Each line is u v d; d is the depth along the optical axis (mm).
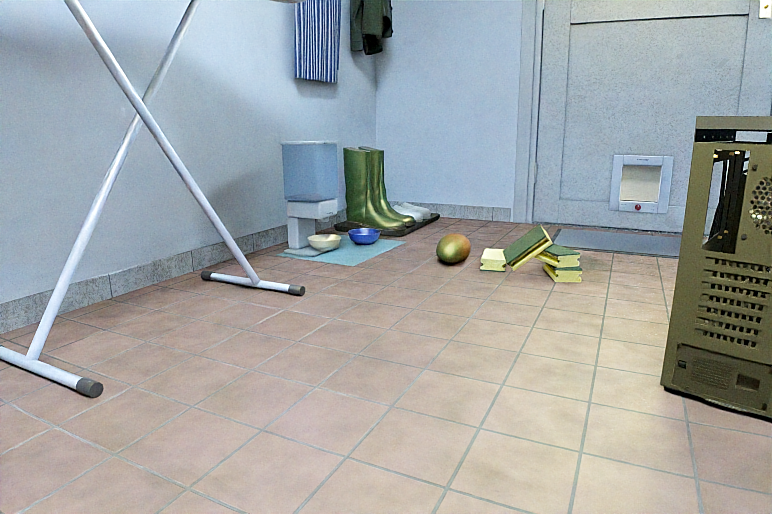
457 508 591
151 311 1266
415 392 865
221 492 619
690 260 782
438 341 1077
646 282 1480
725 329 764
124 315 1237
